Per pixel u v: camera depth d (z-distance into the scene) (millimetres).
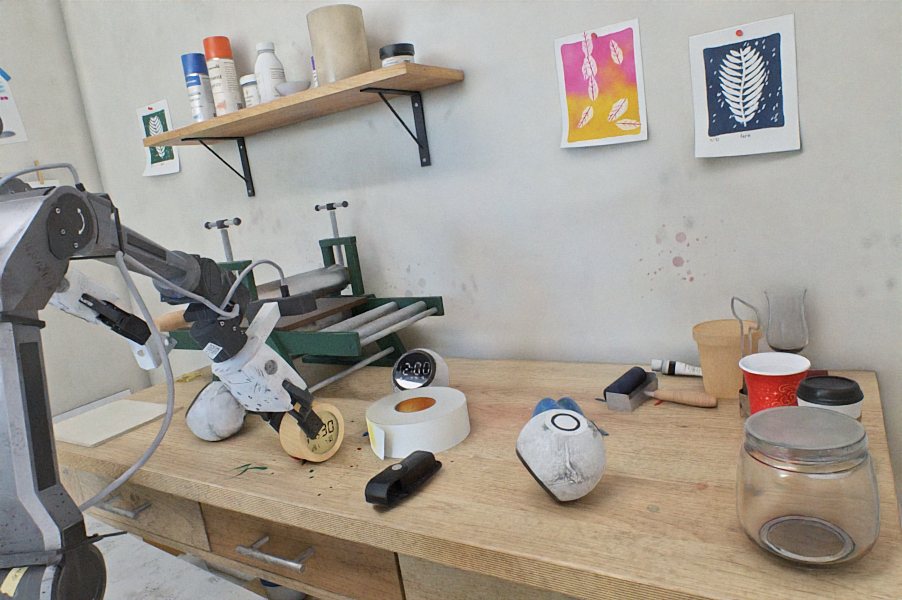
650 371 1109
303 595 1596
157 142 1450
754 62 949
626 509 684
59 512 445
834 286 964
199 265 748
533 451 689
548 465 676
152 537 1130
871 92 881
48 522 433
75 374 1883
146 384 2078
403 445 896
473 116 1224
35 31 1802
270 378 824
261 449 1013
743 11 941
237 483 897
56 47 1852
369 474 865
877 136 890
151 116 1753
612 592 584
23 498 431
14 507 430
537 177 1184
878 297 936
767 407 746
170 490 975
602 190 1123
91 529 796
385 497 743
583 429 694
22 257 448
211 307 751
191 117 1665
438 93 1253
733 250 1030
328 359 1479
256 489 869
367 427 1042
